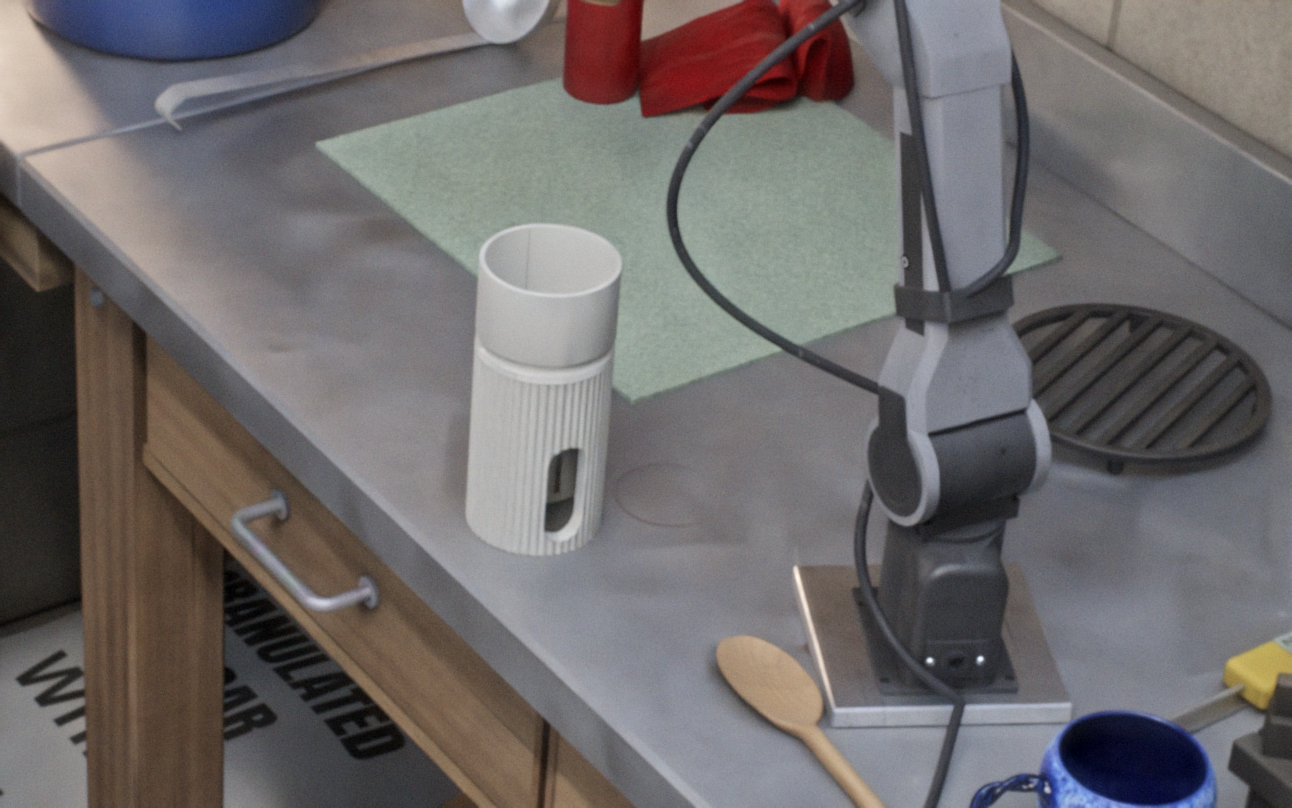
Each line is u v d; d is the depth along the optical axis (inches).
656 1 100.09
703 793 69.11
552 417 73.67
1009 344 69.68
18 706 118.05
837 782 69.72
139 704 96.65
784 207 89.83
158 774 98.54
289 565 85.56
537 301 72.01
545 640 73.11
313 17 97.02
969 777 70.18
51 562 129.50
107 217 87.06
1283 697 65.73
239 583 124.94
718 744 70.50
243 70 94.47
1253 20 86.07
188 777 99.36
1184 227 88.94
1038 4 92.91
